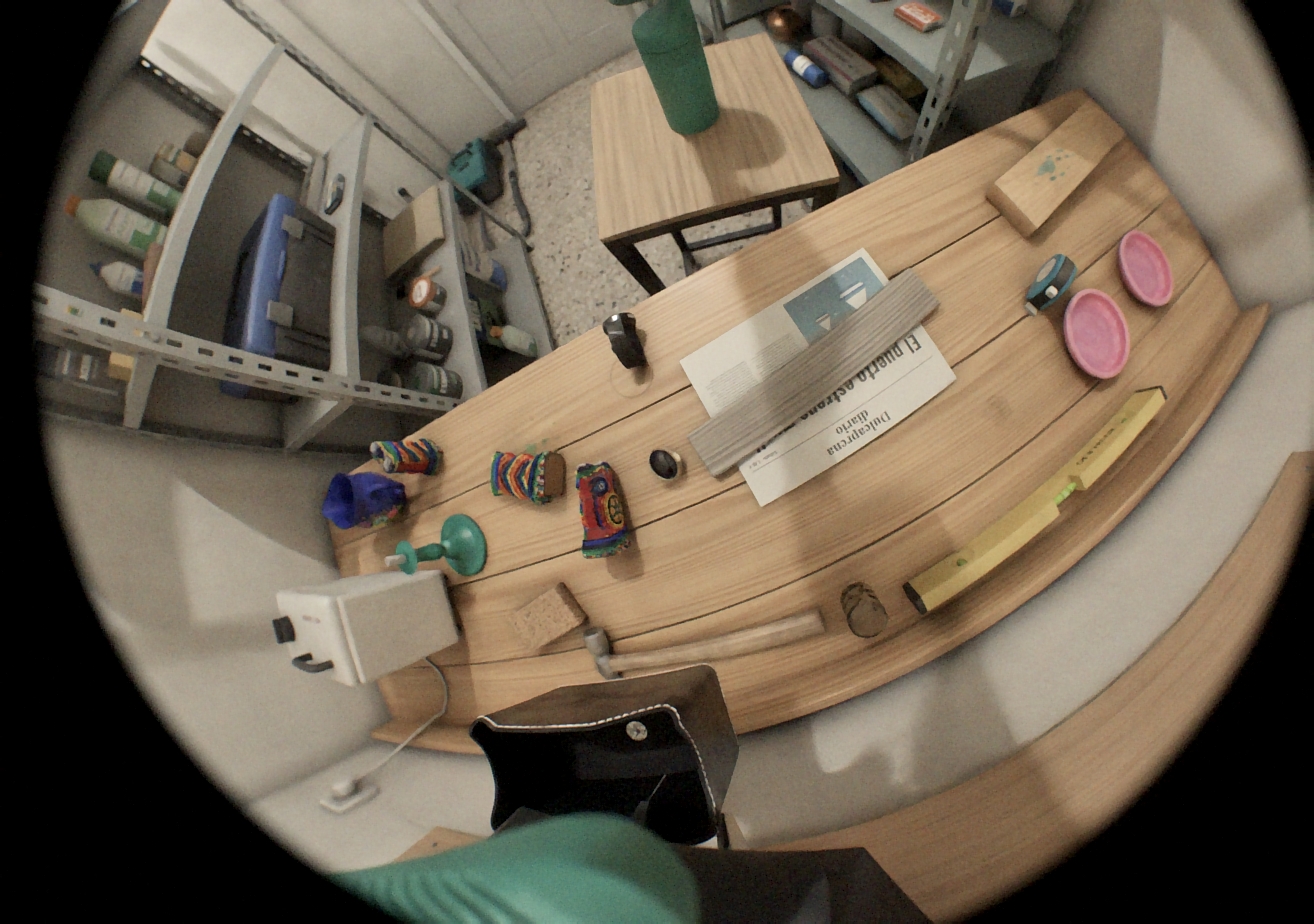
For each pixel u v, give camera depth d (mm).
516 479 475
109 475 190
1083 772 68
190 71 436
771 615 396
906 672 283
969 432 395
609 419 513
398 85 1522
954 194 473
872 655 331
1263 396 155
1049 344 388
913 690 263
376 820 170
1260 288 217
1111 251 382
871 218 496
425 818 196
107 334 152
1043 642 209
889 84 896
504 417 555
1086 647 165
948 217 468
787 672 368
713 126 602
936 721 205
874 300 450
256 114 706
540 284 1713
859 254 481
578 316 1616
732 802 207
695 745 116
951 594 309
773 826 163
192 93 437
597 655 403
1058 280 352
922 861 76
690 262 1404
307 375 463
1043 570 277
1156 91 300
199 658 202
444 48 1492
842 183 1355
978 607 300
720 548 435
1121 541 237
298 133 894
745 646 371
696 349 509
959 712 199
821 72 930
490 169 1865
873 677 291
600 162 640
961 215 463
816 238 509
